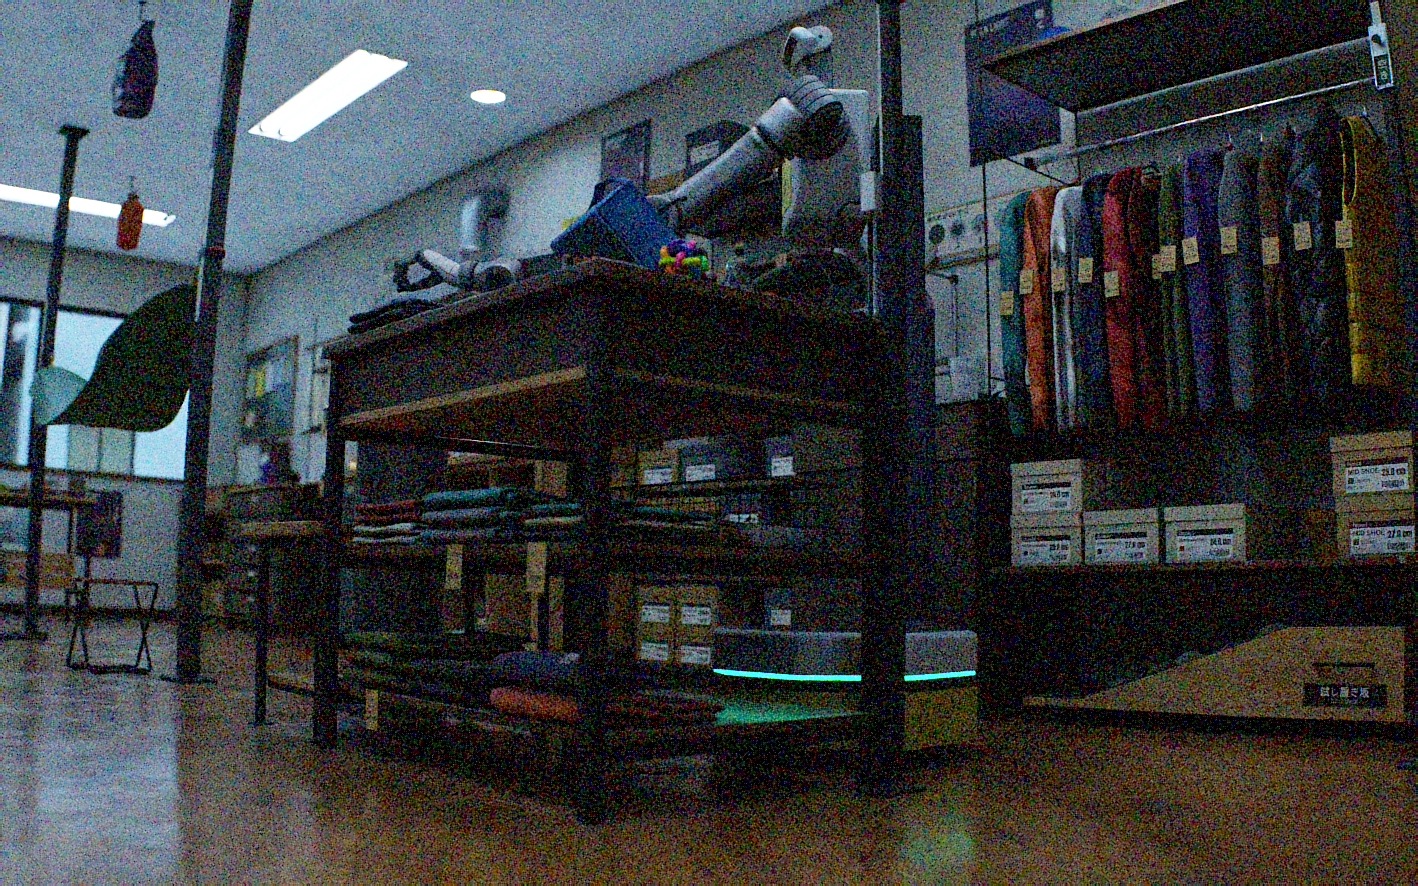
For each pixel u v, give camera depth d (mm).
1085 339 3138
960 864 1496
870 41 4510
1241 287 2811
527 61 5252
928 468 2566
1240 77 3385
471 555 2108
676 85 5348
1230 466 3328
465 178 6649
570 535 1906
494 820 1748
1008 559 3420
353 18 4789
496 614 5049
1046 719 3241
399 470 3193
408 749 2466
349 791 1923
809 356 2152
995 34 4075
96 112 5672
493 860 1483
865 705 2154
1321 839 1530
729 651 2495
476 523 2100
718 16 4807
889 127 2206
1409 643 2492
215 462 8724
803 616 3787
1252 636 3224
